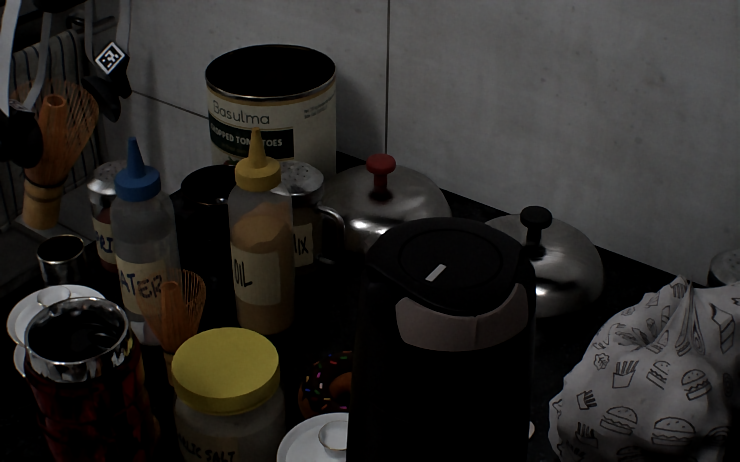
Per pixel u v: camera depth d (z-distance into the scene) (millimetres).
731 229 1004
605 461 701
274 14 1256
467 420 496
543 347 963
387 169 1084
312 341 966
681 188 1020
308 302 1019
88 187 1001
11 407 871
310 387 855
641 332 783
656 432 642
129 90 677
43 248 977
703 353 692
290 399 895
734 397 684
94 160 1389
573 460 729
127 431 672
